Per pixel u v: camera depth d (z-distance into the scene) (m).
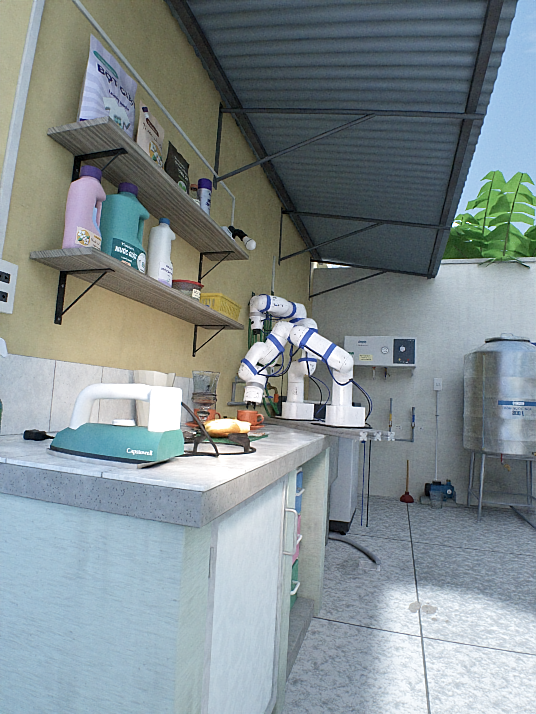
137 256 1.259
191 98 1.868
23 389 1.044
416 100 1.880
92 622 0.625
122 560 0.621
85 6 1.205
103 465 0.696
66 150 1.169
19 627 0.663
